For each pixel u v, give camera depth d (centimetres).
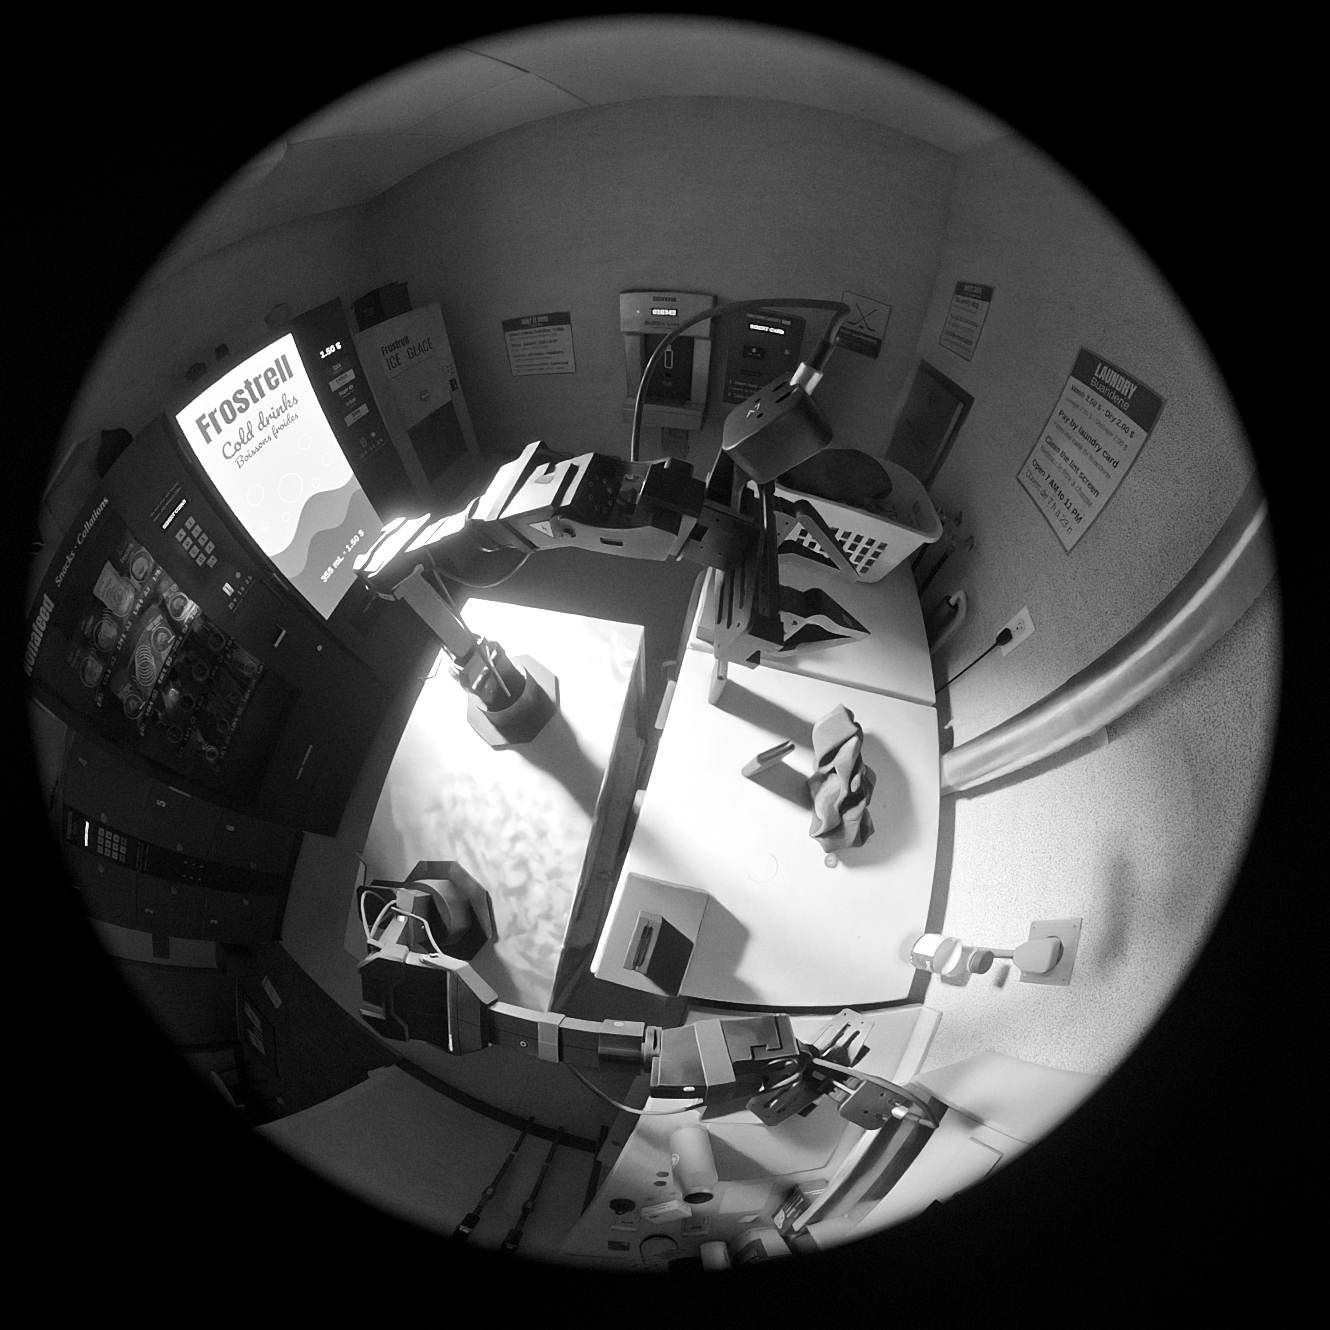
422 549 28.3
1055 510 39.3
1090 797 23.5
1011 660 53.2
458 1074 63.0
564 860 55.6
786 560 26.6
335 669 118.9
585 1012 93.2
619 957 42.5
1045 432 37.7
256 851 81.2
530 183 61.2
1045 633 43.3
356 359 78.6
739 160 46.0
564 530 19.9
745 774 62.3
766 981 42.4
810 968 42.9
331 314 55.6
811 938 46.2
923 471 97.8
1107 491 23.5
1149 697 15.6
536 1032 16.1
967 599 70.0
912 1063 23.1
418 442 158.3
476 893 50.2
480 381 167.9
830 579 90.3
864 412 133.5
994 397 53.9
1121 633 23.1
